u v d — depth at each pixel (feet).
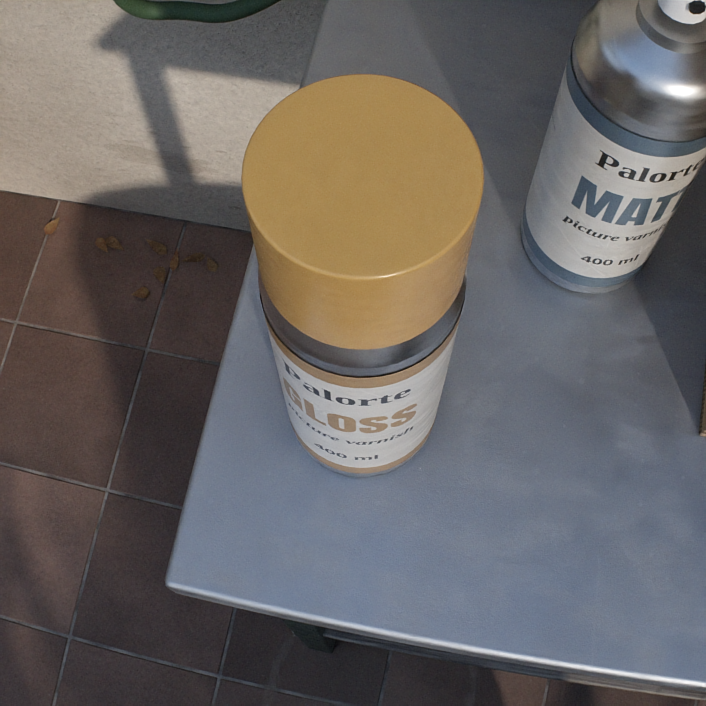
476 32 1.726
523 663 1.372
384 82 0.861
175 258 4.463
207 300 4.401
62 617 3.913
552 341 1.518
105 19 3.153
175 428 4.198
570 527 1.417
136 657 3.860
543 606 1.378
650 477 1.441
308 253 0.802
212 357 4.307
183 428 4.197
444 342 1.026
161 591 3.955
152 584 3.965
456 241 0.807
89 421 4.209
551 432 1.468
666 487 1.435
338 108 0.851
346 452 1.303
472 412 1.479
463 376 1.499
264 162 0.833
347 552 1.408
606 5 1.077
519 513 1.426
